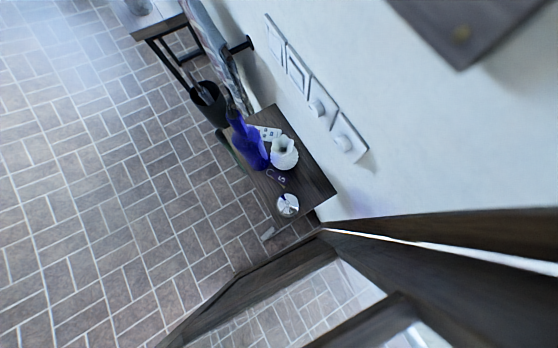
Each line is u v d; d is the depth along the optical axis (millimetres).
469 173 200
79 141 1720
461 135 186
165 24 1025
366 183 418
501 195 187
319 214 1356
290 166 632
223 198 1577
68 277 1453
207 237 1500
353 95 294
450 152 204
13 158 1684
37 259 1489
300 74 385
